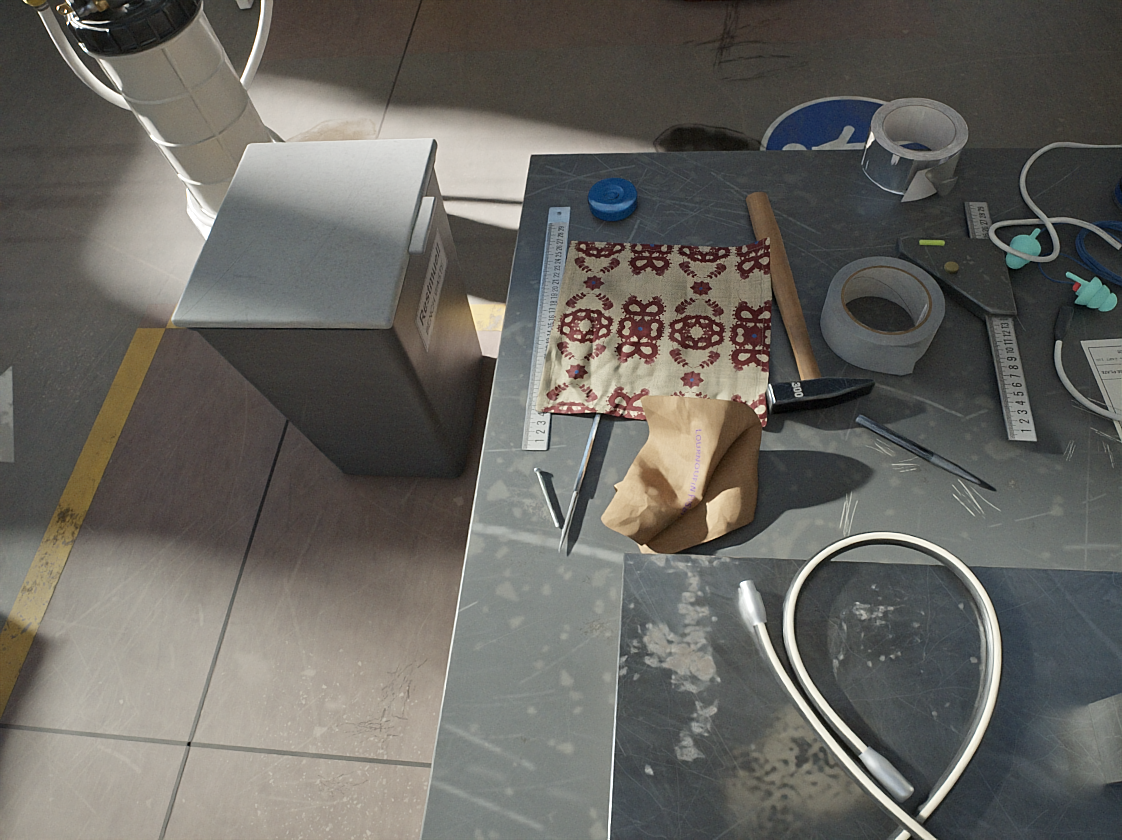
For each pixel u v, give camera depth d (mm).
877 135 840
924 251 793
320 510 1621
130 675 1475
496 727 611
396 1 2578
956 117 844
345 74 2394
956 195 852
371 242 1172
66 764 1399
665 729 520
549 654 636
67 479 1719
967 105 2067
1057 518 654
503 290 1882
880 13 2307
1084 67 2105
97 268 2056
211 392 1806
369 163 1265
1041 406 710
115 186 2224
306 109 2322
